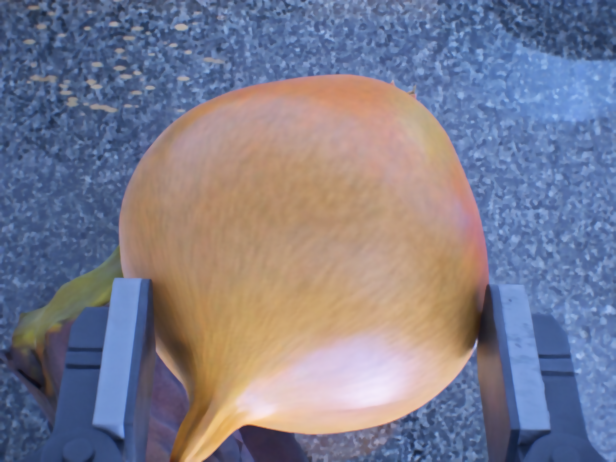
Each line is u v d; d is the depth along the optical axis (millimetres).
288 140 246
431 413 468
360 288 243
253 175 244
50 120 489
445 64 490
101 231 481
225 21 494
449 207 252
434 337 252
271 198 242
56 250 480
